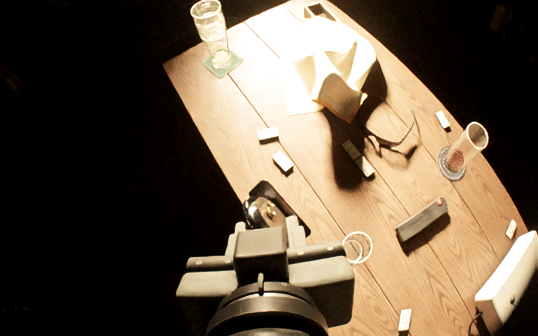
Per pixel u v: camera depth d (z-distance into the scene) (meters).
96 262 1.643
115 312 1.466
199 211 1.715
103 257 1.654
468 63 1.862
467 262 0.484
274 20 0.938
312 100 0.692
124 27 2.516
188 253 1.602
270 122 0.758
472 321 0.390
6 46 1.903
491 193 0.541
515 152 1.432
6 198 2.008
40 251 1.725
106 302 1.503
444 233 0.536
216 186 1.773
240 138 0.751
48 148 2.164
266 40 0.898
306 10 0.883
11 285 1.602
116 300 1.505
